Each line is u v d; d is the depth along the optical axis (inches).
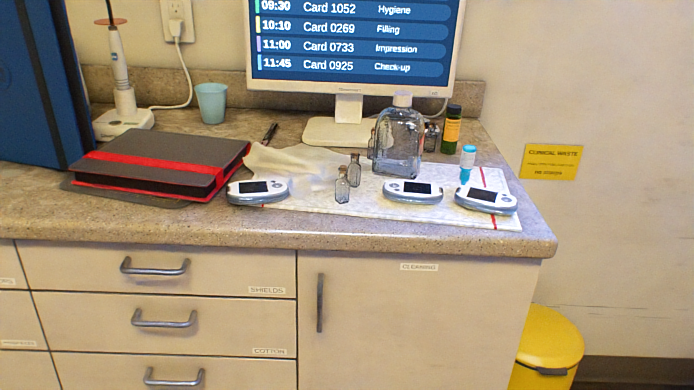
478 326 35.10
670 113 50.25
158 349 36.26
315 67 41.66
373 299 34.00
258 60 41.41
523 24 46.27
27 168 36.27
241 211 32.22
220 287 33.57
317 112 49.26
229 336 35.64
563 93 49.33
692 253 58.22
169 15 45.61
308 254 32.28
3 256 32.45
